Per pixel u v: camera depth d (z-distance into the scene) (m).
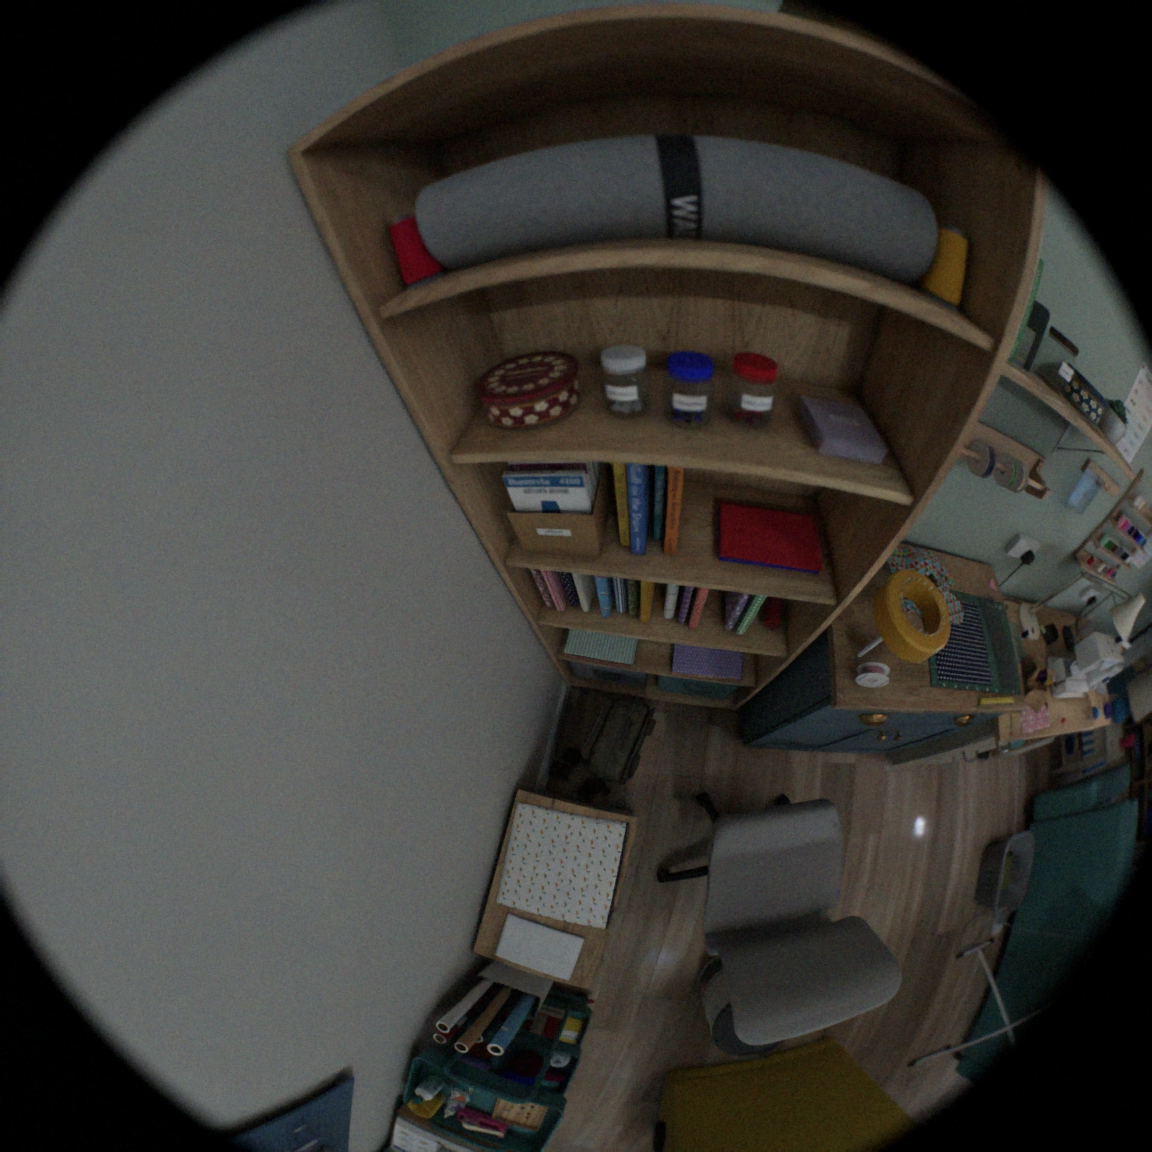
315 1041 0.176
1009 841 0.464
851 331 0.374
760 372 0.367
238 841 0.225
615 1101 0.468
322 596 0.367
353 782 0.420
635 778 1.372
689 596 0.806
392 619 0.497
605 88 0.134
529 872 0.890
